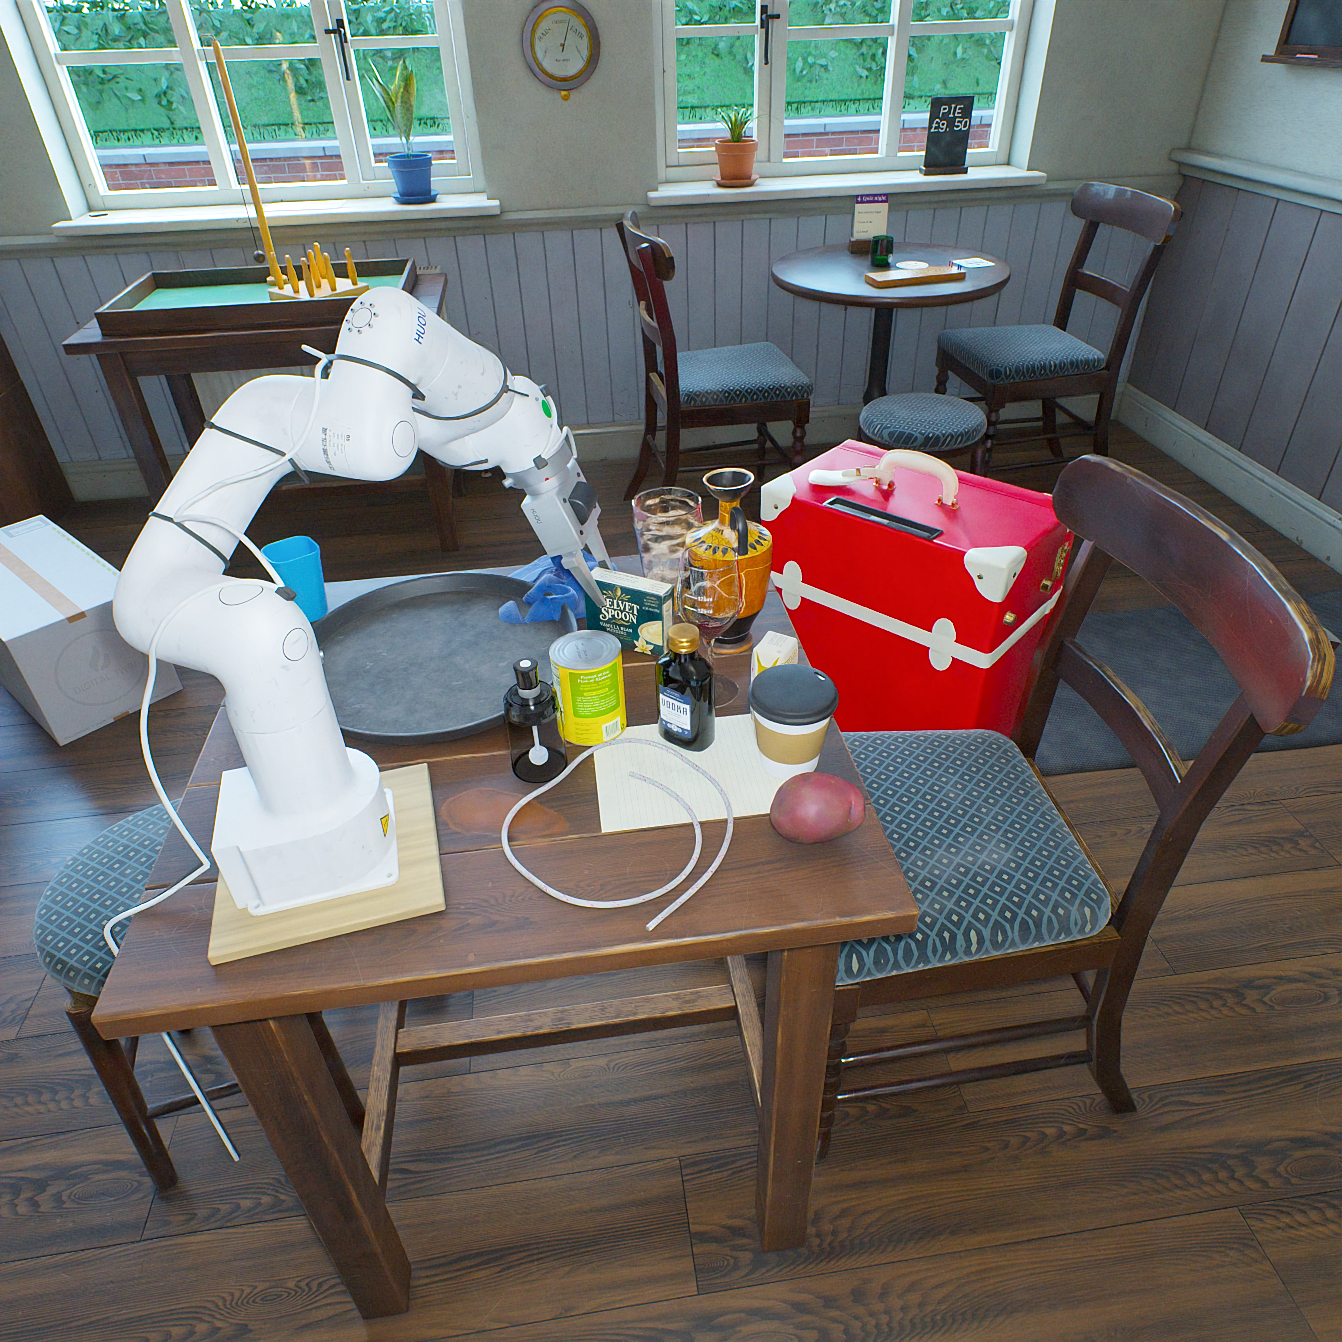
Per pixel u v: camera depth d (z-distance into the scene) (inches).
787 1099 42.28
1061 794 79.40
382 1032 55.15
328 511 127.82
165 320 97.83
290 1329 48.84
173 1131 57.61
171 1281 50.84
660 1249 51.42
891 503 58.84
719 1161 55.19
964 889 46.41
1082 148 124.43
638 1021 55.81
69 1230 53.12
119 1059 48.98
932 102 120.32
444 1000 64.58
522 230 120.47
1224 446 124.53
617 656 38.69
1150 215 107.75
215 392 123.62
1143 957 65.95
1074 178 126.45
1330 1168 54.05
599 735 39.98
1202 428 128.83
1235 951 66.17
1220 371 124.29
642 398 135.61
